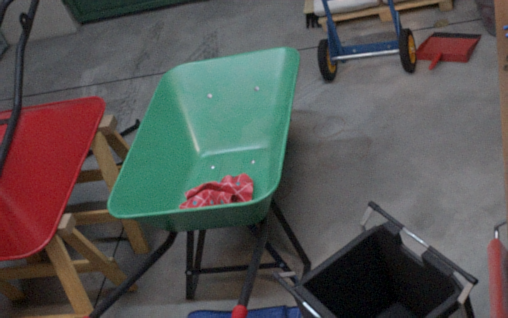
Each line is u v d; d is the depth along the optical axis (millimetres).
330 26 4099
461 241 3196
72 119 3349
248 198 3176
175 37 4949
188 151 3458
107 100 4686
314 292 2776
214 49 4721
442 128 3678
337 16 4428
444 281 2526
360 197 3531
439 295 2635
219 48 4713
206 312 3292
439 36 4149
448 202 3358
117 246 3783
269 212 3636
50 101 4868
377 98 3965
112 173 3514
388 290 2975
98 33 5279
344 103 4015
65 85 4946
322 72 4077
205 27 4925
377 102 3944
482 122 3627
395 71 4070
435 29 4213
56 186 3125
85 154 3286
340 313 2892
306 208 3584
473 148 3531
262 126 3410
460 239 3205
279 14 4774
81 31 5368
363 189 3559
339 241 3389
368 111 3917
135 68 4838
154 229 3789
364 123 3864
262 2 4928
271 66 3449
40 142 3179
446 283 2521
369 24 4425
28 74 5179
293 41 4532
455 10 4276
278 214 3343
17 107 3200
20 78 3287
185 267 3555
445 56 3982
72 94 4848
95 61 5039
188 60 4723
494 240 2217
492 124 3599
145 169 3266
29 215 2977
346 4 4353
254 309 3249
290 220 3562
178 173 3372
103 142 3445
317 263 3341
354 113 3938
